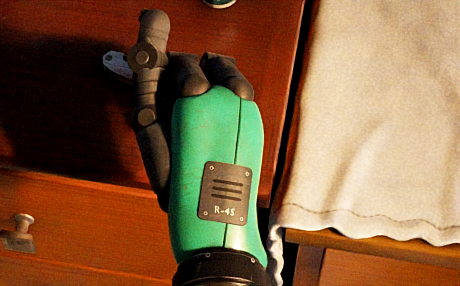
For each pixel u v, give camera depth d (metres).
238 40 0.919
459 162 0.895
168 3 0.940
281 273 1.815
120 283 1.162
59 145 0.884
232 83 0.754
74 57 0.921
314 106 0.926
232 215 0.735
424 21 0.960
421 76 0.935
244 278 0.716
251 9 0.932
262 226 1.141
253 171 0.747
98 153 0.879
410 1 0.969
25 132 0.891
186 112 0.743
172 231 0.747
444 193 0.884
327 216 0.875
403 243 0.876
